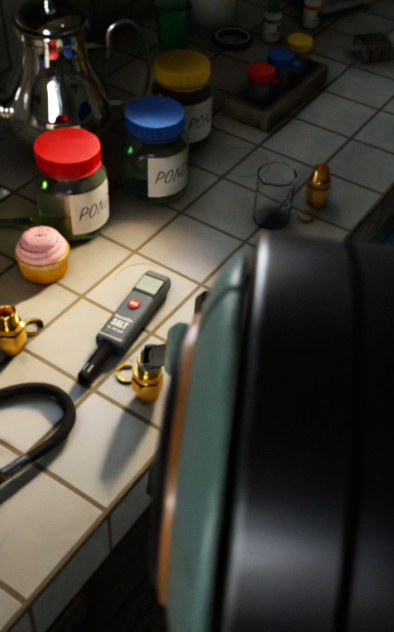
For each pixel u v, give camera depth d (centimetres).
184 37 126.3
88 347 82.8
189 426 9.1
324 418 8.2
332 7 142.5
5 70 117.9
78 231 93.5
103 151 109.5
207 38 135.4
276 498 8.1
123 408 77.1
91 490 70.4
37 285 89.3
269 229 98.6
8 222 96.2
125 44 132.4
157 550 9.8
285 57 115.9
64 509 68.9
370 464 8.1
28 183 103.3
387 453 8.1
